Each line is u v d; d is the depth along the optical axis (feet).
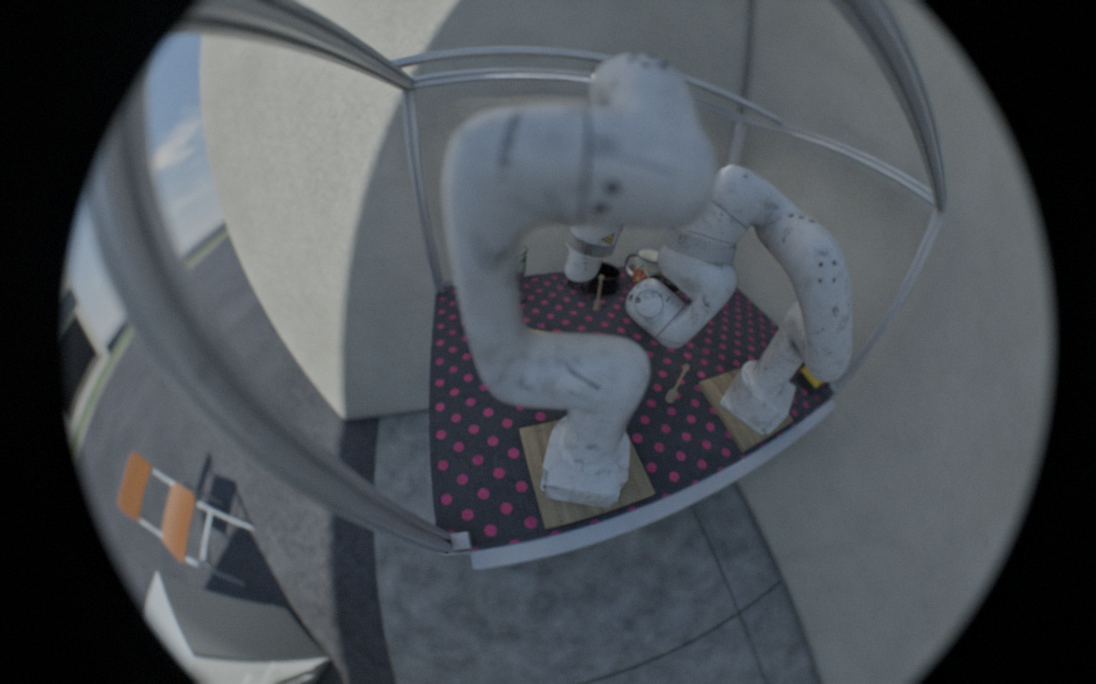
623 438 1.381
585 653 2.119
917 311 1.118
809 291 0.783
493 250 0.559
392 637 1.946
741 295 3.013
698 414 1.816
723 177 0.918
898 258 1.237
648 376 0.914
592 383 0.851
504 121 0.400
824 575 1.766
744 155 2.757
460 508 1.325
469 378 2.000
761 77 1.892
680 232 1.147
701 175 0.420
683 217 0.492
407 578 2.695
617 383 0.856
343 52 0.420
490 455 1.579
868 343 1.474
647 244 3.701
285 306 2.691
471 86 1.899
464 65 1.723
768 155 2.399
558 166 0.423
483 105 2.070
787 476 2.829
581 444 1.131
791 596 2.175
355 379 3.902
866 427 1.727
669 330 1.346
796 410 1.796
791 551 2.481
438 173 2.425
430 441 1.611
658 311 1.340
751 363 1.784
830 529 1.940
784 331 1.359
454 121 2.105
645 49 1.866
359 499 0.528
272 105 1.147
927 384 1.022
